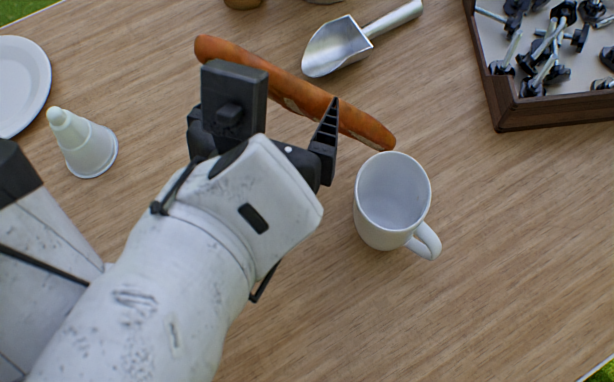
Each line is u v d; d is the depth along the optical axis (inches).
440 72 23.40
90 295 8.83
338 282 19.70
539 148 21.78
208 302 9.53
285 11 24.98
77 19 25.04
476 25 23.70
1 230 8.35
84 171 21.36
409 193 19.51
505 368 18.34
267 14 24.93
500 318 19.04
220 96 11.16
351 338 18.87
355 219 18.38
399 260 19.99
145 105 23.02
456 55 23.75
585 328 18.83
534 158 21.59
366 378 18.31
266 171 9.72
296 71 23.58
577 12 24.38
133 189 21.41
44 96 22.55
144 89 23.36
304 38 24.32
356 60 22.66
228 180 9.89
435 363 18.46
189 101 23.06
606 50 22.89
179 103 23.03
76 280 9.68
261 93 11.21
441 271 19.78
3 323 8.77
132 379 7.81
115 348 7.94
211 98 11.26
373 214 20.45
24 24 24.98
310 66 22.84
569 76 21.71
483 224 20.49
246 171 9.74
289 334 18.97
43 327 9.33
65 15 25.15
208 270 9.76
